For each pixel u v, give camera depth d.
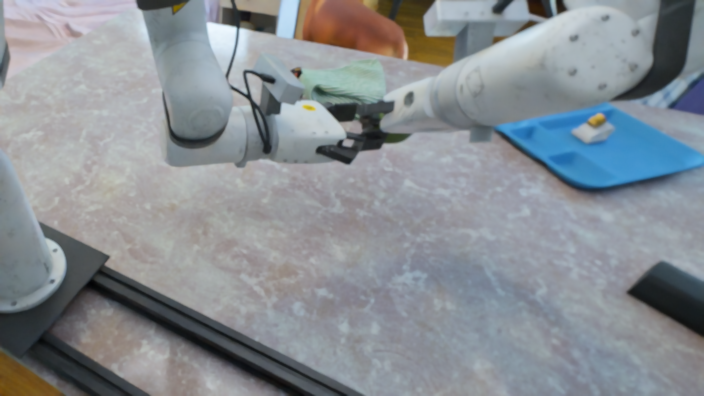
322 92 0.914
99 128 0.873
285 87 0.461
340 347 0.511
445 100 0.409
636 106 0.855
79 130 0.870
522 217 0.651
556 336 0.510
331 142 0.526
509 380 0.475
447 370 0.486
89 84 1.010
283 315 0.545
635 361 0.485
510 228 0.636
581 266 0.582
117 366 0.504
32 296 0.526
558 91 0.296
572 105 0.301
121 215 0.687
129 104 0.937
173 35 0.477
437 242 0.622
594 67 0.287
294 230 0.650
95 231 0.664
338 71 1.007
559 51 0.289
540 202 0.672
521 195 0.685
